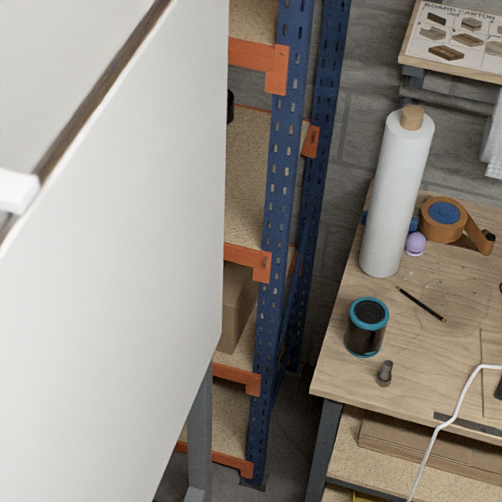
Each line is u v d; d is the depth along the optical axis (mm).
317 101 1961
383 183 1682
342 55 1869
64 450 1014
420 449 2029
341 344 1789
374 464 2060
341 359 1763
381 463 2062
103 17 1303
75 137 831
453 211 1989
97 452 1148
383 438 2044
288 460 2575
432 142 2005
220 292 1690
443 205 2001
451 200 2014
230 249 1766
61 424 980
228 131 1998
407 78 1833
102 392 1101
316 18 1853
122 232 1018
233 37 1389
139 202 1052
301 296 2488
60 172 800
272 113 1477
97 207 917
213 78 1238
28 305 806
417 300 1865
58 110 1478
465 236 2007
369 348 1740
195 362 1626
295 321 2583
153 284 1206
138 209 1055
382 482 2029
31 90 1463
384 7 1788
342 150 2103
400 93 1731
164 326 1327
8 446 845
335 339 1796
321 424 1882
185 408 1644
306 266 2386
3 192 755
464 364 1768
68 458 1035
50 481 993
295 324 2594
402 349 1787
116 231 996
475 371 1735
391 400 1703
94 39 1340
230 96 1997
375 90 1945
